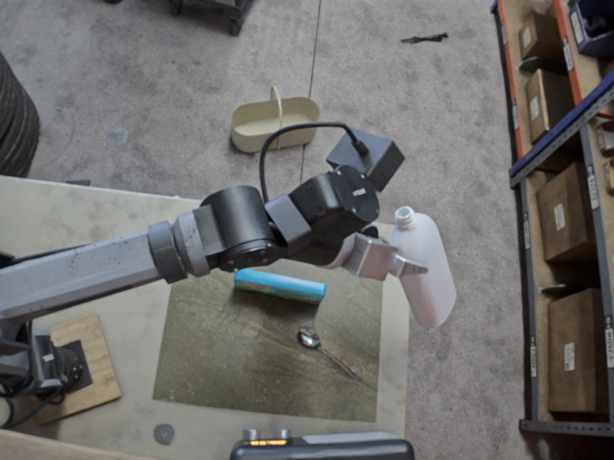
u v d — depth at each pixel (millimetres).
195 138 1900
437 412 1625
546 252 1730
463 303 1778
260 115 1931
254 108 1872
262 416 746
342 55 2131
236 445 630
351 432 752
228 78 2019
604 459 1613
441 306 627
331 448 603
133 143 1863
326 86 2059
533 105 1932
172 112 1932
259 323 797
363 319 819
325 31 2172
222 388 754
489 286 1814
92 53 1997
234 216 373
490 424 1627
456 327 1742
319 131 1973
